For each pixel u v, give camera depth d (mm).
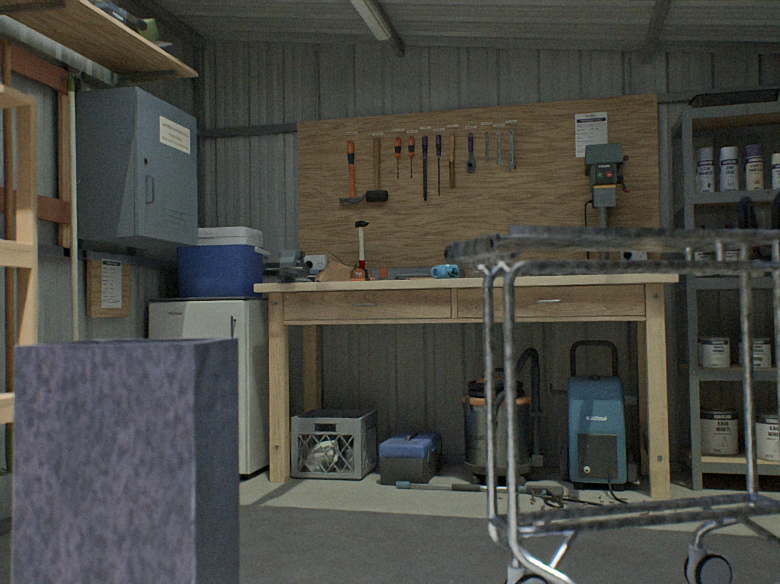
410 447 3331
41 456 1375
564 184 3725
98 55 3192
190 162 3493
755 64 3592
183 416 1363
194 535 1357
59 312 3090
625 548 2429
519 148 3781
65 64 3089
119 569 1360
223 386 1561
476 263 1777
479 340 3853
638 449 3676
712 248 1863
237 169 4188
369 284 3322
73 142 3007
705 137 3633
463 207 3837
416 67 3970
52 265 3065
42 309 2981
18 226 1771
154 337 3571
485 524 2718
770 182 3575
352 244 3967
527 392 3791
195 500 1362
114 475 1366
